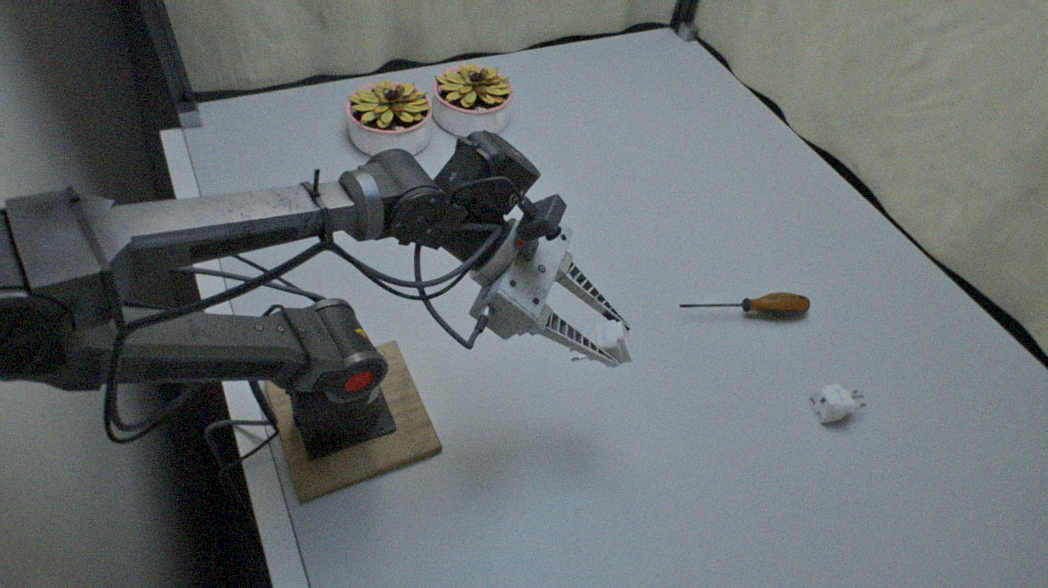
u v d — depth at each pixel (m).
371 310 0.847
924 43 0.972
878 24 1.011
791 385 0.851
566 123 1.138
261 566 1.424
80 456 0.761
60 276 0.383
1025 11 0.840
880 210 1.522
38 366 0.412
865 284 0.981
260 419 0.741
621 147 1.115
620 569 0.682
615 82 1.233
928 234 1.033
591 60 1.270
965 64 0.928
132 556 0.843
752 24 1.228
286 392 0.580
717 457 0.775
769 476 0.767
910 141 1.033
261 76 1.086
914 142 1.026
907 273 1.006
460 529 0.688
